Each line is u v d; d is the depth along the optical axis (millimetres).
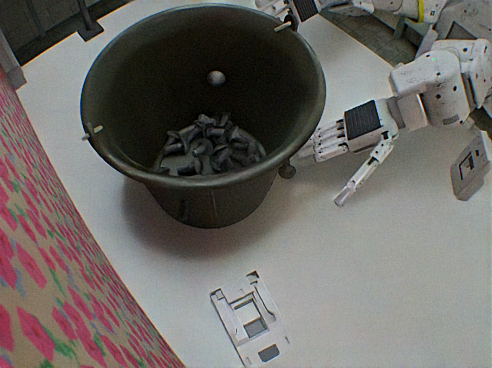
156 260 569
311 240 592
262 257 577
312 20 874
